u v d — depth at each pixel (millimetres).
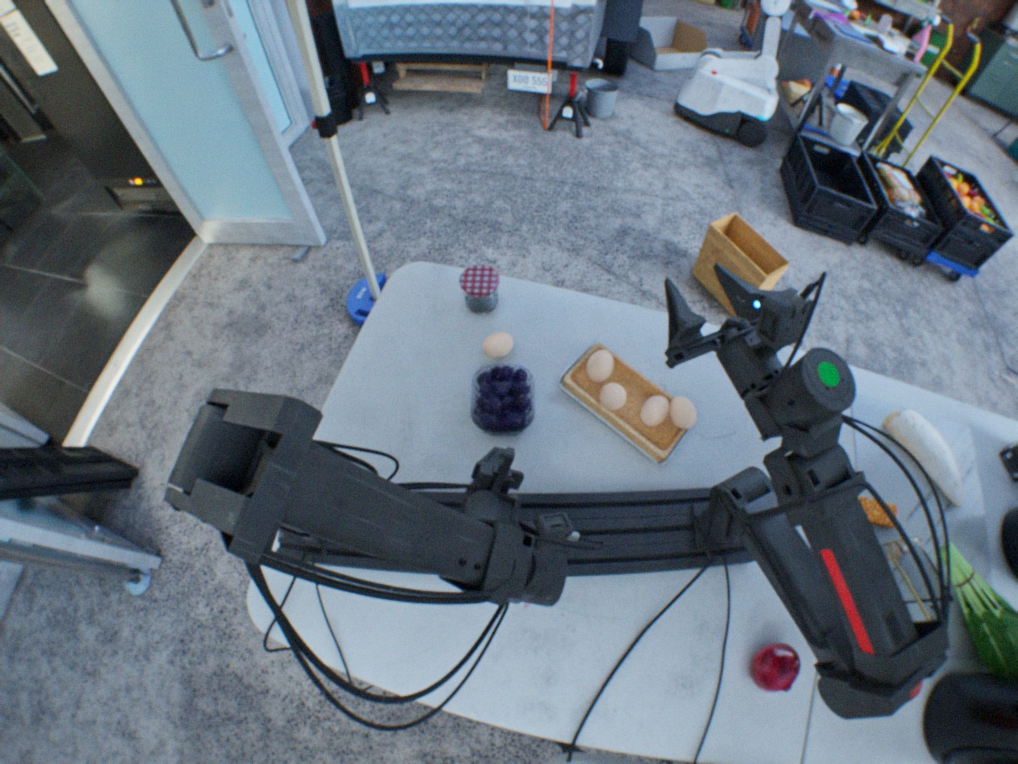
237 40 1039
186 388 1596
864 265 1897
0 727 865
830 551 327
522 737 1030
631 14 2225
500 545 351
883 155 2463
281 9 1852
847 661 320
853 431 687
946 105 1583
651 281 1808
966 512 587
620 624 560
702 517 572
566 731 489
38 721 904
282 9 1852
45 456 1148
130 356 1684
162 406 1556
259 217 1829
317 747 995
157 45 1035
